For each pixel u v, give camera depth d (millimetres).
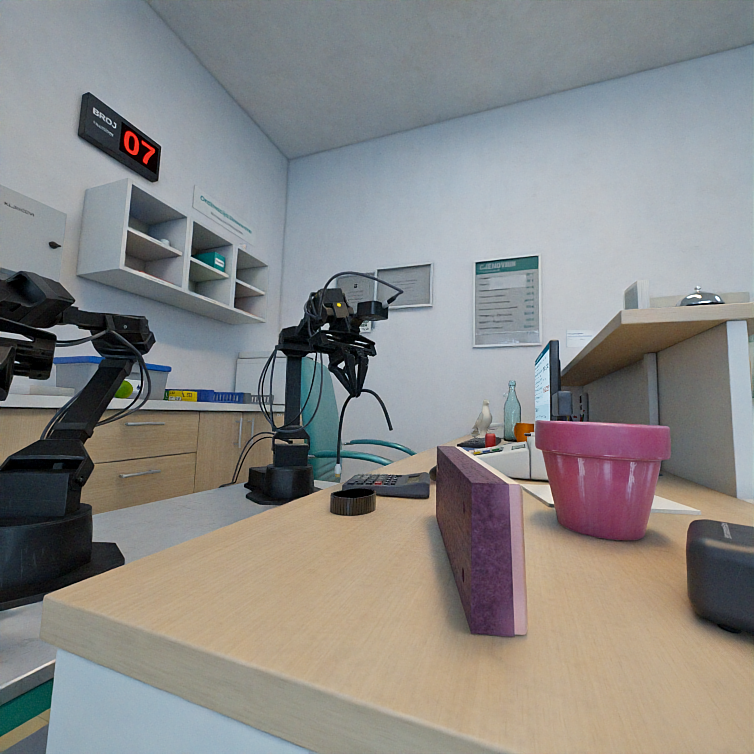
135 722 213
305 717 177
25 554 458
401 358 2606
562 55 2160
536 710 167
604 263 2213
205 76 2306
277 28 2056
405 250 2678
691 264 2059
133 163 1819
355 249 2826
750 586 224
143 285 1733
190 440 1659
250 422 2031
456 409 2436
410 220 2688
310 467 994
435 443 2462
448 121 2661
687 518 502
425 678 184
